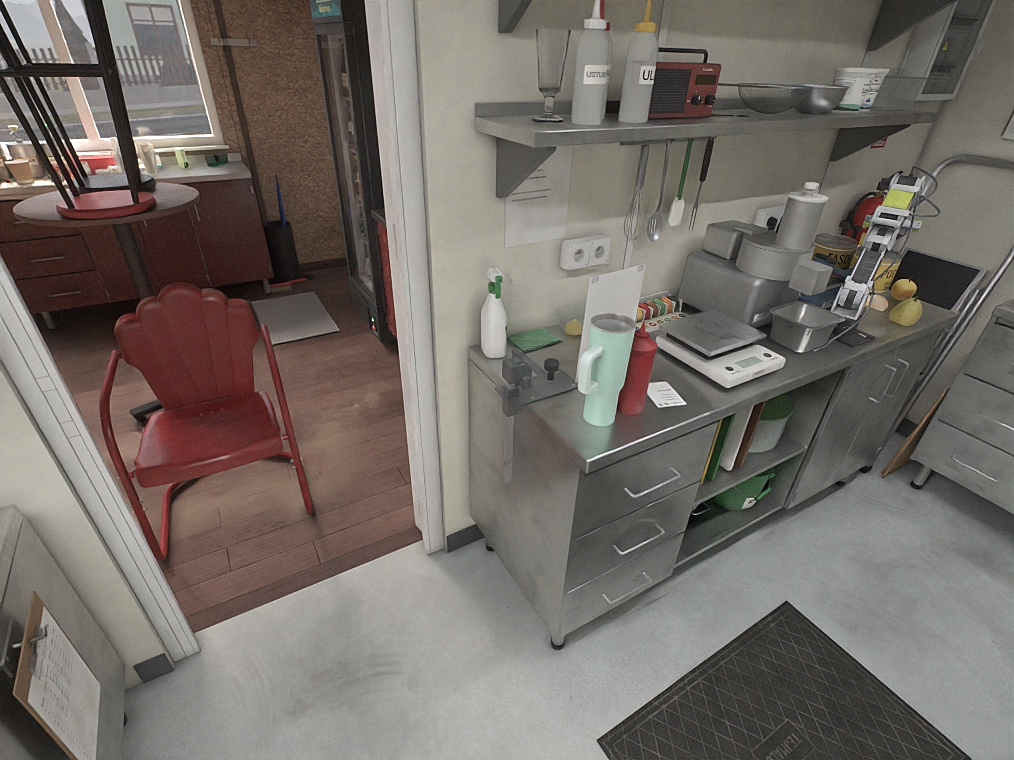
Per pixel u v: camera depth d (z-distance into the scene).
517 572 1.699
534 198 1.454
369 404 2.825
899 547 2.103
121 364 3.091
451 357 1.576
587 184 1.523
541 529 1.455
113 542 1.341
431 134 1.230
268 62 3.618
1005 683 1.653
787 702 1.580
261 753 1.430
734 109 1.657
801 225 1.519
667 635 1.755
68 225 1.967
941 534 2.168
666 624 1.789
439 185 1.300
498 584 1.902
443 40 1.147
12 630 0.961
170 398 2.067
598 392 1.211
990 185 2.193
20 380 1.073
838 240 2.110
